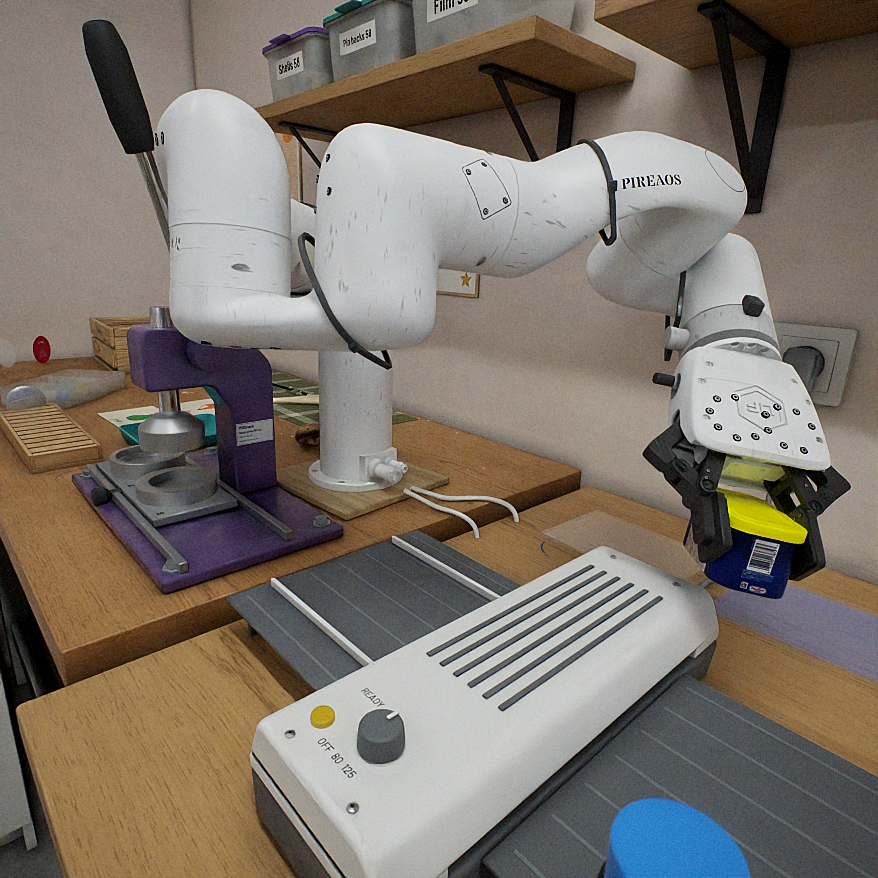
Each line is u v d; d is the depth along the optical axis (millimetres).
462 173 385
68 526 643
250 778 368
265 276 411
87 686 439
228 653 481
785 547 384
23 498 709
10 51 1384
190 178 391
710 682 470
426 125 1025
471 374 1047
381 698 330
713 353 458
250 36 1401
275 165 410
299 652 426
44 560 572
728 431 413
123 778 364
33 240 1500
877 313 602
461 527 727
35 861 1172
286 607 479
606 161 415
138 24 1539
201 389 1299
